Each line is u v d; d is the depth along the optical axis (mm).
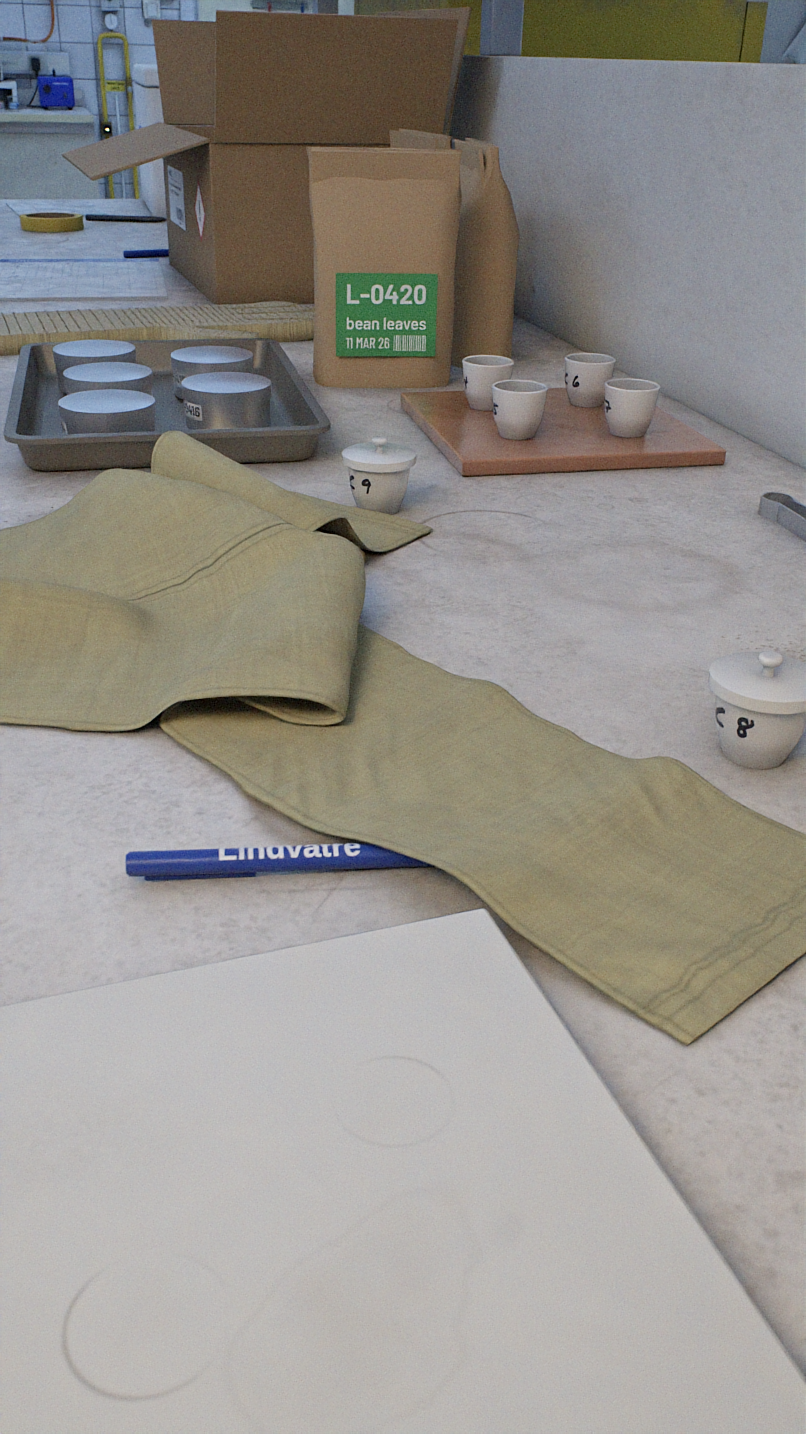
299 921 421
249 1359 267
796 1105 352
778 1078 362
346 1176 311
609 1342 273
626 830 464
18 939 409
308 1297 281
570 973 401
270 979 376
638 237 1121
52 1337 271
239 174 1359
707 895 435
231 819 476
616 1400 261
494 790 494
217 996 369
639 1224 301
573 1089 339
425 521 784
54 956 402
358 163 1022
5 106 5703
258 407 935
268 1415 256
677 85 1026
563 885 433
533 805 481
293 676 532
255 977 377
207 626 620
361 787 493
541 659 609
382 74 1336
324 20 1279
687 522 796
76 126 5293
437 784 497
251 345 1128
